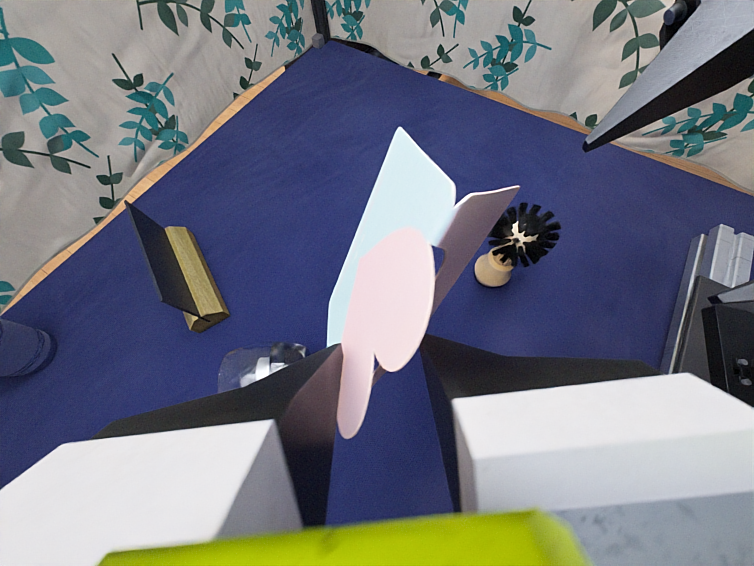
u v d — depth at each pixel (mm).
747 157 411
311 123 508
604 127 102
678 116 409
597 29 393
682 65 89
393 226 94
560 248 401
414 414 322
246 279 392
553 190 440
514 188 108
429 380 83
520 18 427
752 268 383
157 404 332
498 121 500
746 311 299
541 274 386
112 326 369
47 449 316
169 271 328
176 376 343
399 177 100
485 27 448
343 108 521
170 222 431
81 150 381
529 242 271
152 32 381
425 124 501
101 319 373
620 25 380
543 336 354
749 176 420
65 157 368
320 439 70
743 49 87
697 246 383
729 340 288
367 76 555
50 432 322
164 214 437
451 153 474
